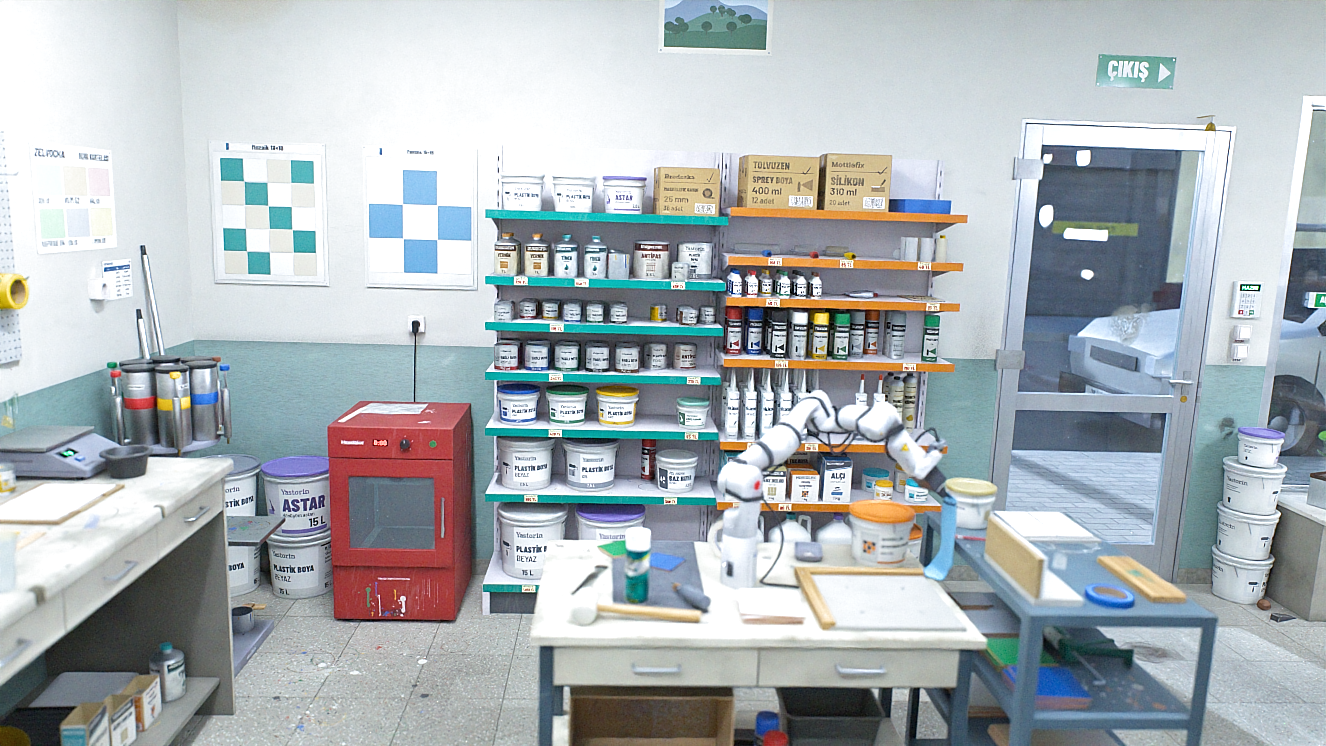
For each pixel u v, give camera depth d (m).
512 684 3.488
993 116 4.235
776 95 4.178
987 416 4.476
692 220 3.876
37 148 3.053
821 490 4.187
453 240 4.208
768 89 4.172
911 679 2.313
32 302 3.051
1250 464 4.371
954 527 2.593
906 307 3.979
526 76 4.116
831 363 4.006
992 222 4.318
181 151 4.080
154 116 3.833
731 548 2.527
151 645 3.161
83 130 3.321
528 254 3.914
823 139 4.220
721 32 4.120
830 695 2.906
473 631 3.906
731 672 2.289
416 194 4.164
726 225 4.218
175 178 4.031
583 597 2.315
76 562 2.194
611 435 4.017
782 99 4.182
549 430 4.001
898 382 4.171
